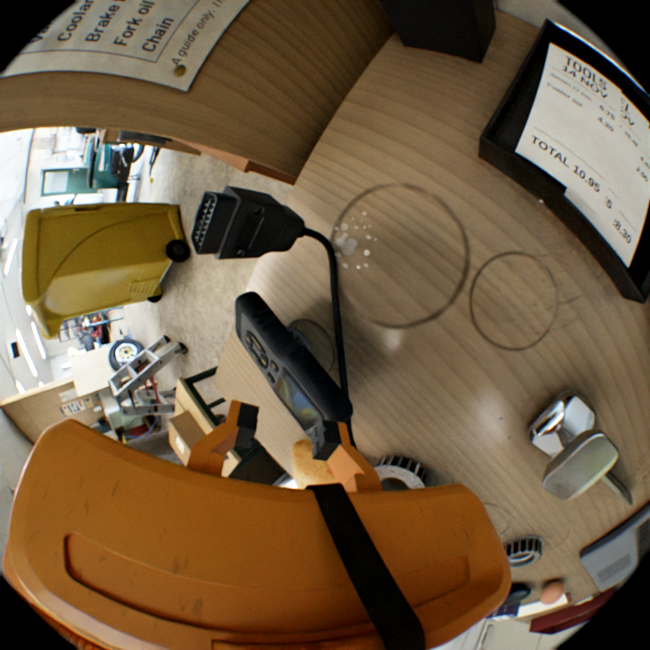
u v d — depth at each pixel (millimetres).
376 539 61
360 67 144
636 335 62
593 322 89
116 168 1806
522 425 131
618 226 59
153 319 2427
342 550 51
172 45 53
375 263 177
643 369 56
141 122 85
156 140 935
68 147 2434
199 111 107
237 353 298
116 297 1564
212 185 1370
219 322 1585
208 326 1683
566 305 102
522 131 87
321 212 192
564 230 92
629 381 67
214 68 85
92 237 1057
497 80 78
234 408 105
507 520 137
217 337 1640
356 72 148
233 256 126
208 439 84
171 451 1079
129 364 1834
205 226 105
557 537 95
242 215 108
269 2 53
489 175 114
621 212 54
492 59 70
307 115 166
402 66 114
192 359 1973
